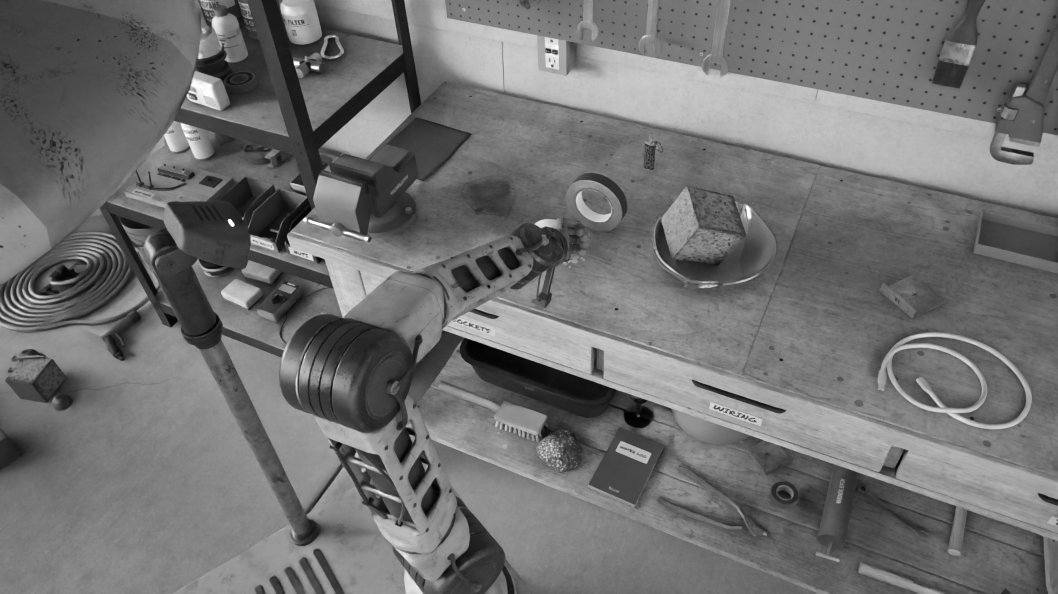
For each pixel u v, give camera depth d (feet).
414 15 6.554
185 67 1.604
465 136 6.127
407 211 5.422
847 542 6.033
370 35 6.932
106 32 1.506
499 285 3.523
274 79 5.415
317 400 2.740
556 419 6.916
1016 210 5.273
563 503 7.174
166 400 8.191
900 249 5.055
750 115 5.833
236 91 6.212
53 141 1.314
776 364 4.442
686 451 6.634
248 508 7.269
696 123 6.065
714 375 4.435
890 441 4.171
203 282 8.843
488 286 3.439
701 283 4.639
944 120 5.216
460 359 7.440
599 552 6.830
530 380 6.794
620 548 6.848
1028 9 4.421
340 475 7.476
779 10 5.028
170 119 1.556
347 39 6.778
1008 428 4.086
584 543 6.894
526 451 6.698
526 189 5.647
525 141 6.064
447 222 5.426
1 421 8.088
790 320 4.669
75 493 7.456
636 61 5.928
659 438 6.735
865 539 6.023
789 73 5.274
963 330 4.561
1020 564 5.837
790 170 5.676
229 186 7.717
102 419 8.053
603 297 4.864
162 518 7.233
